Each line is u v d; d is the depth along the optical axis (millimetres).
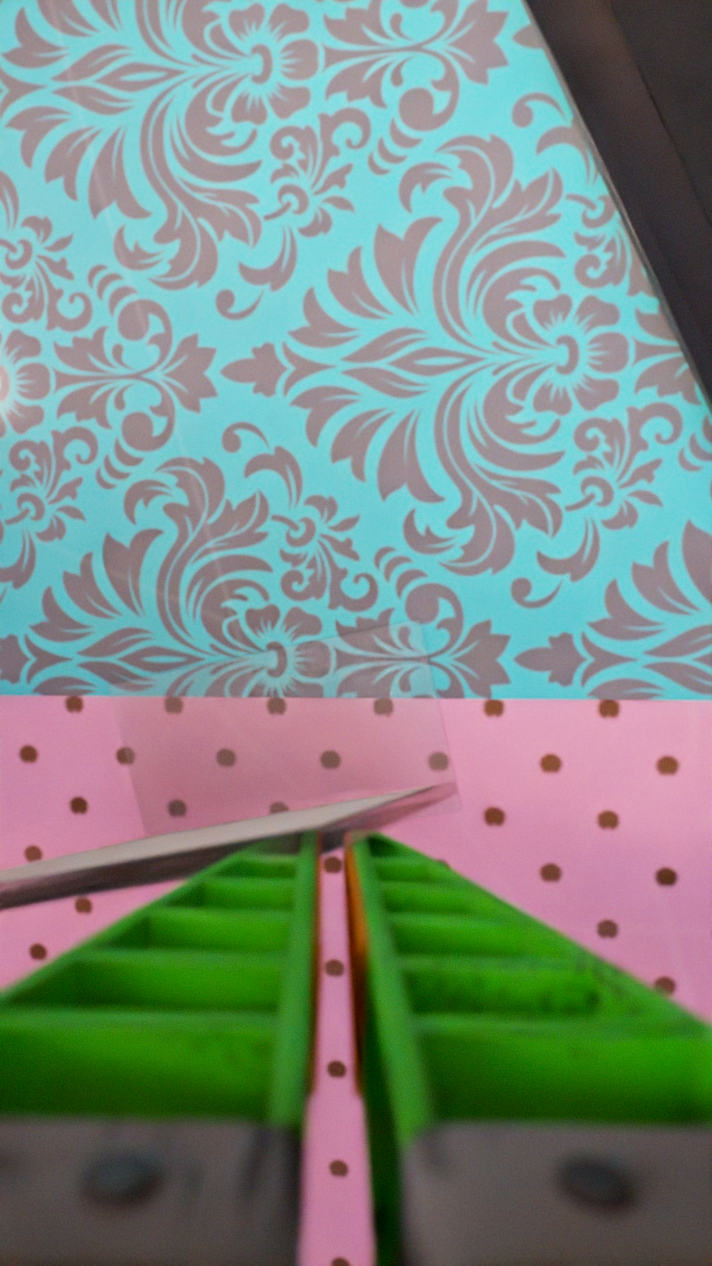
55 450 304
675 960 289
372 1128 81
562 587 283
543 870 293
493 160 275
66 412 303
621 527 279
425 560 289
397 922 103
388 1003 77
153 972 86
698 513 275
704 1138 57
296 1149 55
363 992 97
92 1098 71
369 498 290
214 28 284
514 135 273
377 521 290
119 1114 71
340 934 306
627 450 276
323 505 292
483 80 273
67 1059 71
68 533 306
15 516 309
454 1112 73
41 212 298
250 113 285
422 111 277
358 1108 310
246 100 285
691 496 275
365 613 293
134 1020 72
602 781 288
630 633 281
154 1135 55
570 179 272
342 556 293
